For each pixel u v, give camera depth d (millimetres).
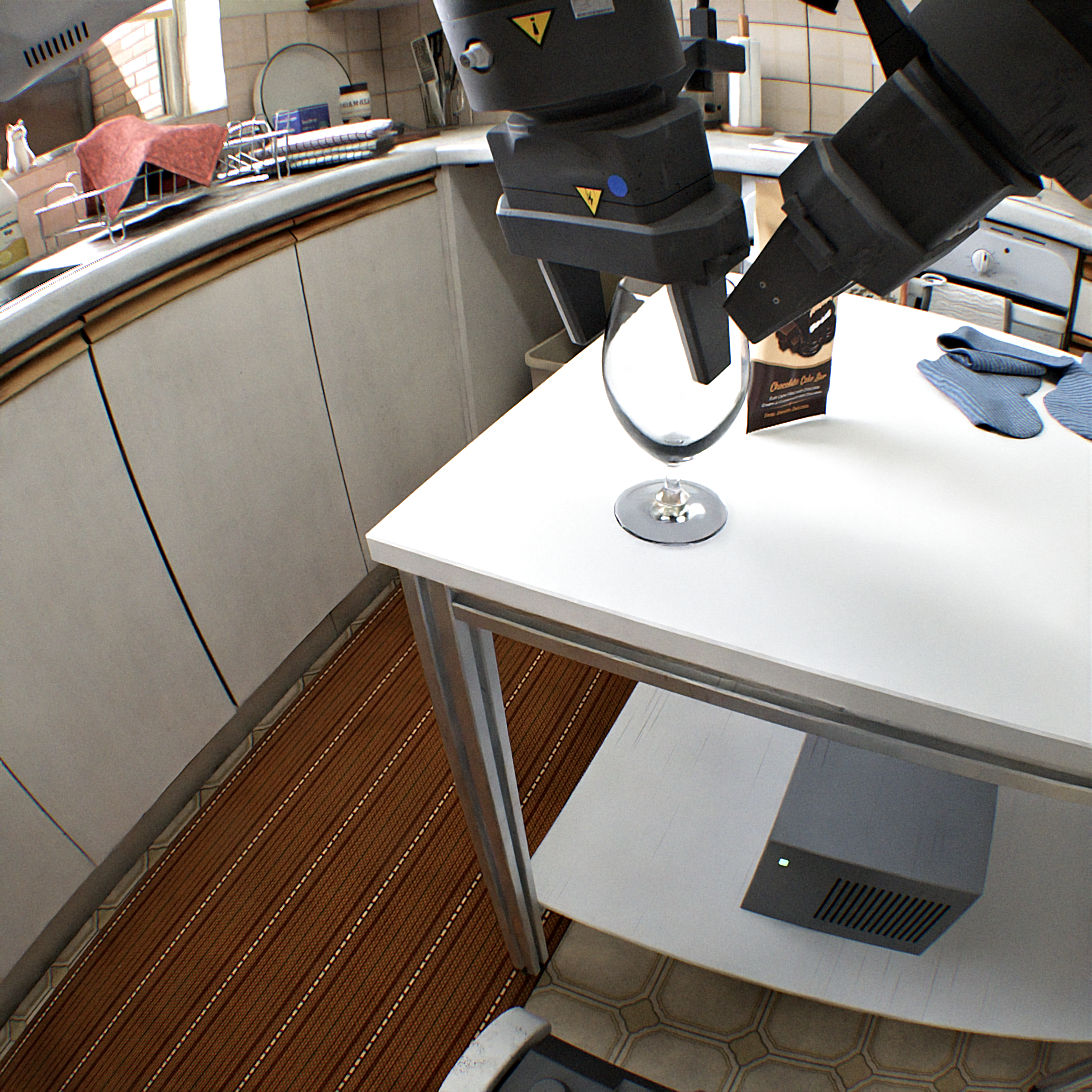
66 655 789
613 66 199
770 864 645
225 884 992
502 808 583
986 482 419
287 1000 831
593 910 746
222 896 972
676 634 336
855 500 410
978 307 900
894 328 651
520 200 280
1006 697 277
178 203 1187
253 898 974
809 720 339
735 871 769
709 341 292
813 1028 758
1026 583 337
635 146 220
